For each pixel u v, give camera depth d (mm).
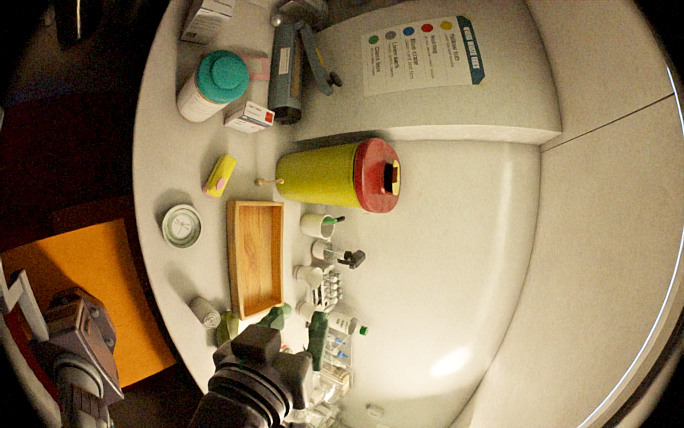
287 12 464
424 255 610
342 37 456
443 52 335
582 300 148
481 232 505
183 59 287
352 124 493
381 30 395
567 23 86
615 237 98
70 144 383
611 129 89
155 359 374
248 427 76
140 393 644
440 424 627
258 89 482
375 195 466
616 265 89
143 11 337
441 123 380
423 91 384
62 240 172
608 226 114
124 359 280
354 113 484
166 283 335
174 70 280
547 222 334
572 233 214
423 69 371
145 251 296
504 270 475
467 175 506
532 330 293
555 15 103
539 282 330
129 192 788
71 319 120
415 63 376
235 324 434
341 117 506
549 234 317
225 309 467
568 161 227
